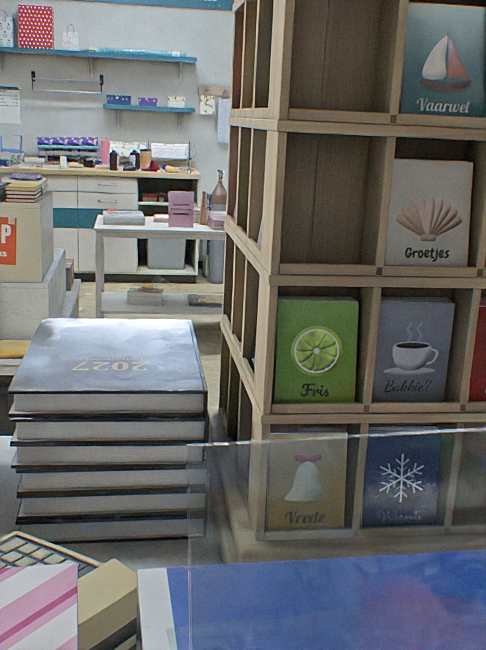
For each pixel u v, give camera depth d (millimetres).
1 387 3008
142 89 6617
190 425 595
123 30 6473
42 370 617
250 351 614
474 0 499
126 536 614
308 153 510
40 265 2445
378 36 497
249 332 610
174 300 4977
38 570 405
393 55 469
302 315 522
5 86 6465
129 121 6672
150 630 353
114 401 586
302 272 496
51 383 588
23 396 577
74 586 393
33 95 6513
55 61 6466
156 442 591
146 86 6615
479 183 507
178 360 657
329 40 493
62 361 641
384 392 545
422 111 488
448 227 512
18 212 2393
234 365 688
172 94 6661
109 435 590
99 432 588
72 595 385
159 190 6846
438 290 548
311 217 522
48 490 594
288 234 523
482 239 506
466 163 509
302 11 486
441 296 549
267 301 501
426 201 508
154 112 6680
